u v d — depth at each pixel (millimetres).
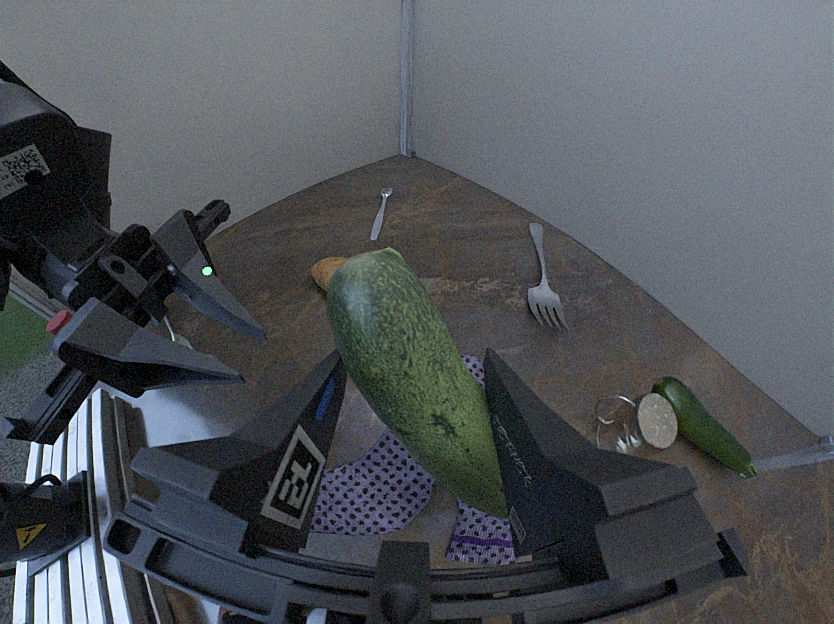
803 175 134
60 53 126
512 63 340
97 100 179
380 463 221
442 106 504
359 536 180
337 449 234
